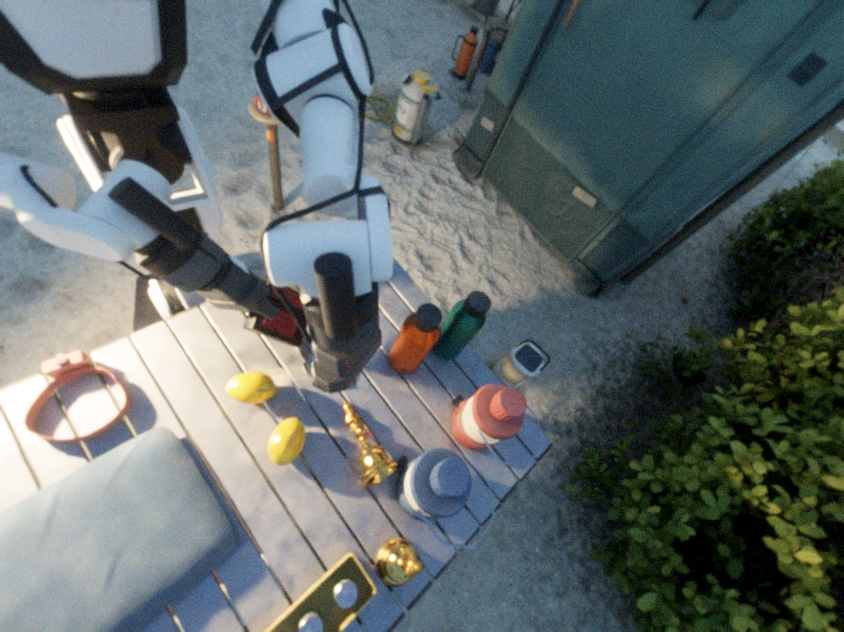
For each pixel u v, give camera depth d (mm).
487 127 2146
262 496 643
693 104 1433
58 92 485
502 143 2135
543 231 2212
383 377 810
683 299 2394
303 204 1886
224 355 736
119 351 686
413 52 2927
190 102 1996
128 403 642
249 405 706
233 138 1962
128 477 580
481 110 2130
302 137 444
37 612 486
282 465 646
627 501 1253
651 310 2269
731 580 1138
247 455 665
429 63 2917
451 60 3042
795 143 1491
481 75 3066
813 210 2292
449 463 576
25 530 520
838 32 1112
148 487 581
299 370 765
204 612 553
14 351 1238
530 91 1873
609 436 1750
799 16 1155
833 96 1322
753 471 1123
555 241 2180
